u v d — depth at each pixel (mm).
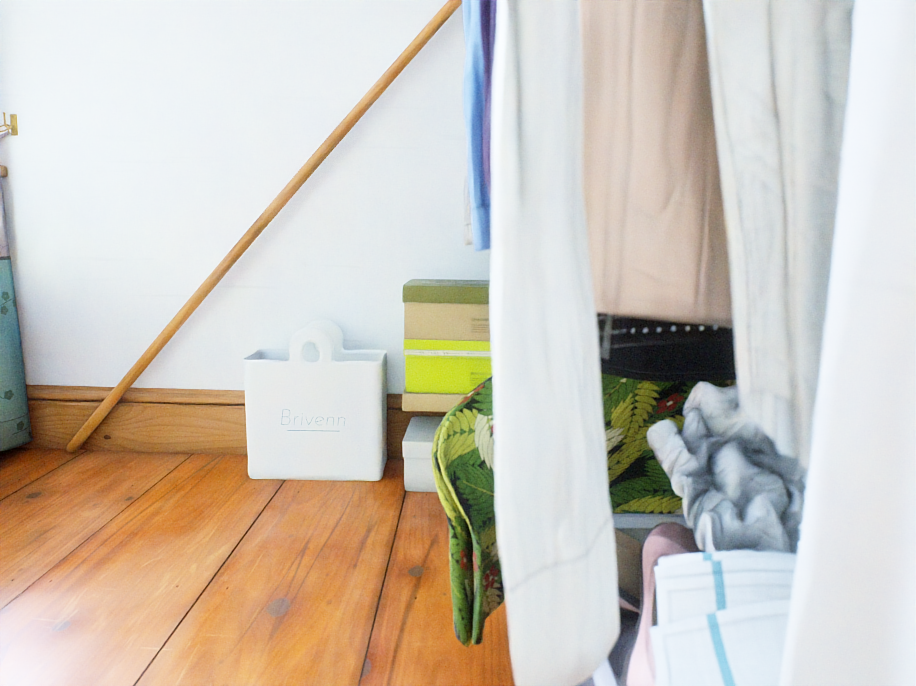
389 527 1236
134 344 1596
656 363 866
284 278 1561
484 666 837
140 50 1476
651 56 436
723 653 492
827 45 380
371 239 1542
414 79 1478
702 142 448
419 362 1364
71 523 1212
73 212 1543
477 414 912
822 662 365
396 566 1090
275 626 913
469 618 806
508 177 392
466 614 800
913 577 292
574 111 403
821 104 387
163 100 1495
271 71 1480
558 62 384
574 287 415
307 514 1285
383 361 1497
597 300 465
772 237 410
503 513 399
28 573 1027
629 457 958
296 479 1464
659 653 513
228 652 851
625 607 729
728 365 864
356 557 1118
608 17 427
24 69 1487
